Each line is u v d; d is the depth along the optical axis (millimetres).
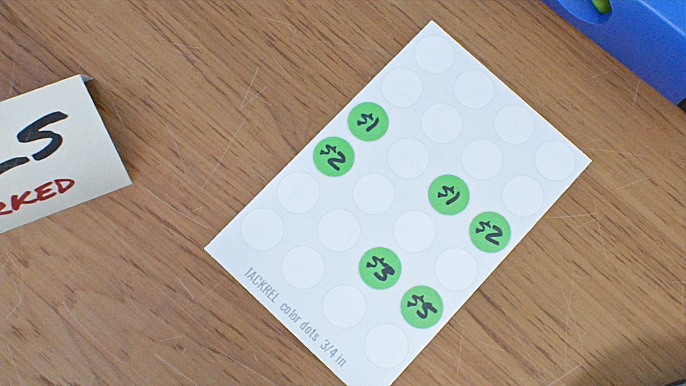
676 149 451
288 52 451
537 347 424
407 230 432
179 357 414
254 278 423
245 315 420
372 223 432
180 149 436
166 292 420
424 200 436
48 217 425
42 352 411
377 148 441
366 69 451
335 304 422
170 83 444
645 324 429
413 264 429
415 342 420
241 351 416
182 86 444
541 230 437
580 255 435
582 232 438
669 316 431
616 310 430
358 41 454
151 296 419
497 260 431
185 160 435
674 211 443
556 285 431
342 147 440
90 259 422
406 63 452
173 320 418
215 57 448
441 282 427
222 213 430
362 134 442
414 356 419
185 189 432
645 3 411
